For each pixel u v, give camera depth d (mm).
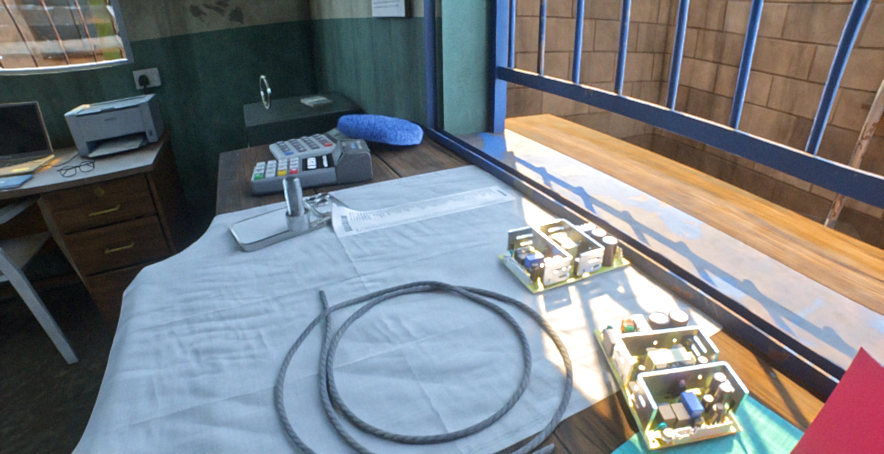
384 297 419
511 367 346
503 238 531
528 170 741
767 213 598
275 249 508
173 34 1808
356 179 691
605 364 345
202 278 448
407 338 374
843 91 2208
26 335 1665
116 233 1492
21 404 1340
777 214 595
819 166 381
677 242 522
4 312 1806
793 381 313
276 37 2049
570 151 837
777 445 260
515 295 429
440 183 689
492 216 585
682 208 610
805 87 2399
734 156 3006
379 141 804
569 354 357
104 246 1487
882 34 1988
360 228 553
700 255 494
